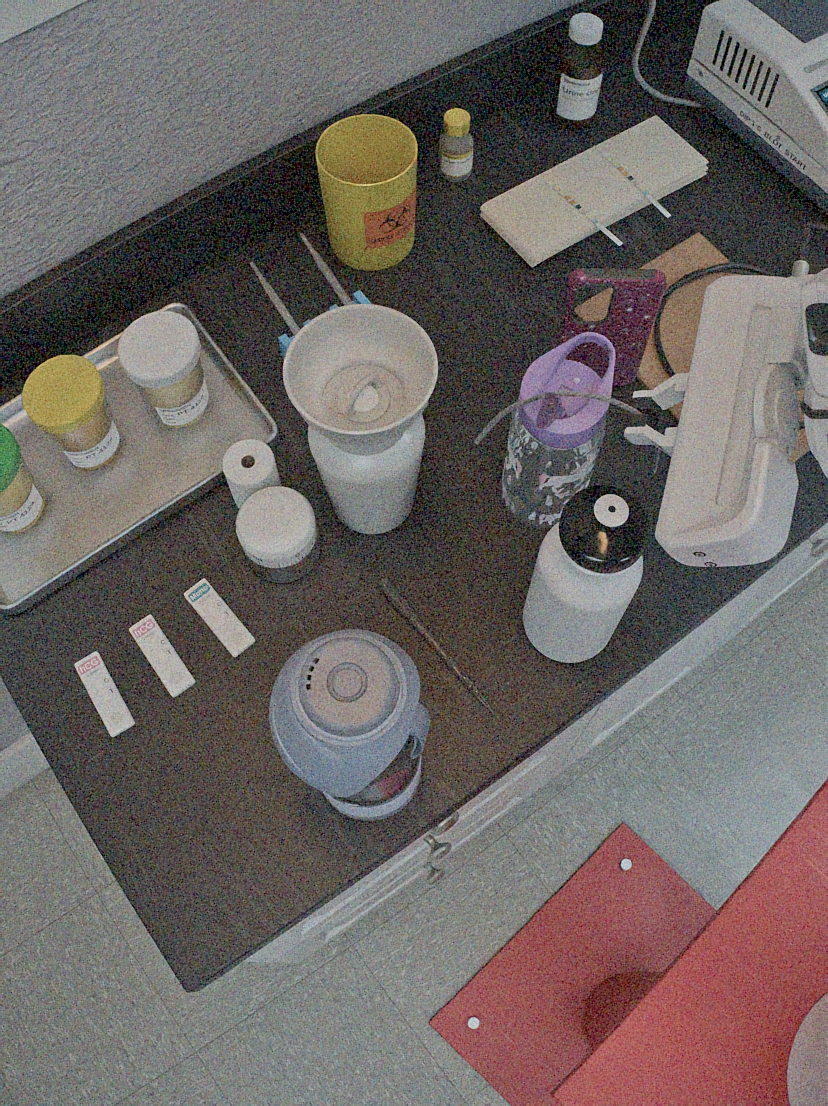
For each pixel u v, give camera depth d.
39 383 0.776
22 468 0.780
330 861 0.723
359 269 0.935
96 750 0.757
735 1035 0.638
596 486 0.637
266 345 0.902
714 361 0.639
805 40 0.895
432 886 1.569
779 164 0.968
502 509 0.834
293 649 0.788
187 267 0.921
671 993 0.651
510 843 1.594
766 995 0.648
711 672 1.702
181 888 0.715
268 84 0.822
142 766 0.752
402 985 1.507
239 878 0.718
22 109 0.688
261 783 0.747
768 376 0.596
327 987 1.506
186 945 0.699
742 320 0.636
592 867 1.564
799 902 0.673
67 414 0.764
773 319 0.621
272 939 0.719
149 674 0.781
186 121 0.800
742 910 0.673
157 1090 1.440
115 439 0.840
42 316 0.850
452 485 0.844
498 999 1.485
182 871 0.720
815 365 0.550
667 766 1.639
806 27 0.903
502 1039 1.460
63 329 0.880
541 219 0.940
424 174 0.984
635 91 1.034
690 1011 0.646
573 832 1.599
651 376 0.880
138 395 0.879
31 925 1.542
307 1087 1.444
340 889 0.719
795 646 1.718
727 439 0.613
